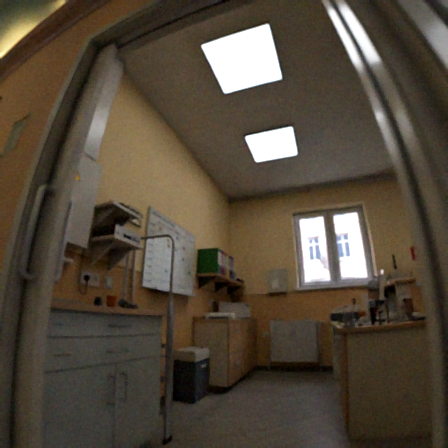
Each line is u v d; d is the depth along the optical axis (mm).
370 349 1403
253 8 1607
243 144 3215
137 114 2295
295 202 4276
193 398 2128
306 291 3740
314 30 1734
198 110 2661
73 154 840
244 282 4155
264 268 4108
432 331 368
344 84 2218
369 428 1234
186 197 3094
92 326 1024
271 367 3538
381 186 3789
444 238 322
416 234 430
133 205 2124
